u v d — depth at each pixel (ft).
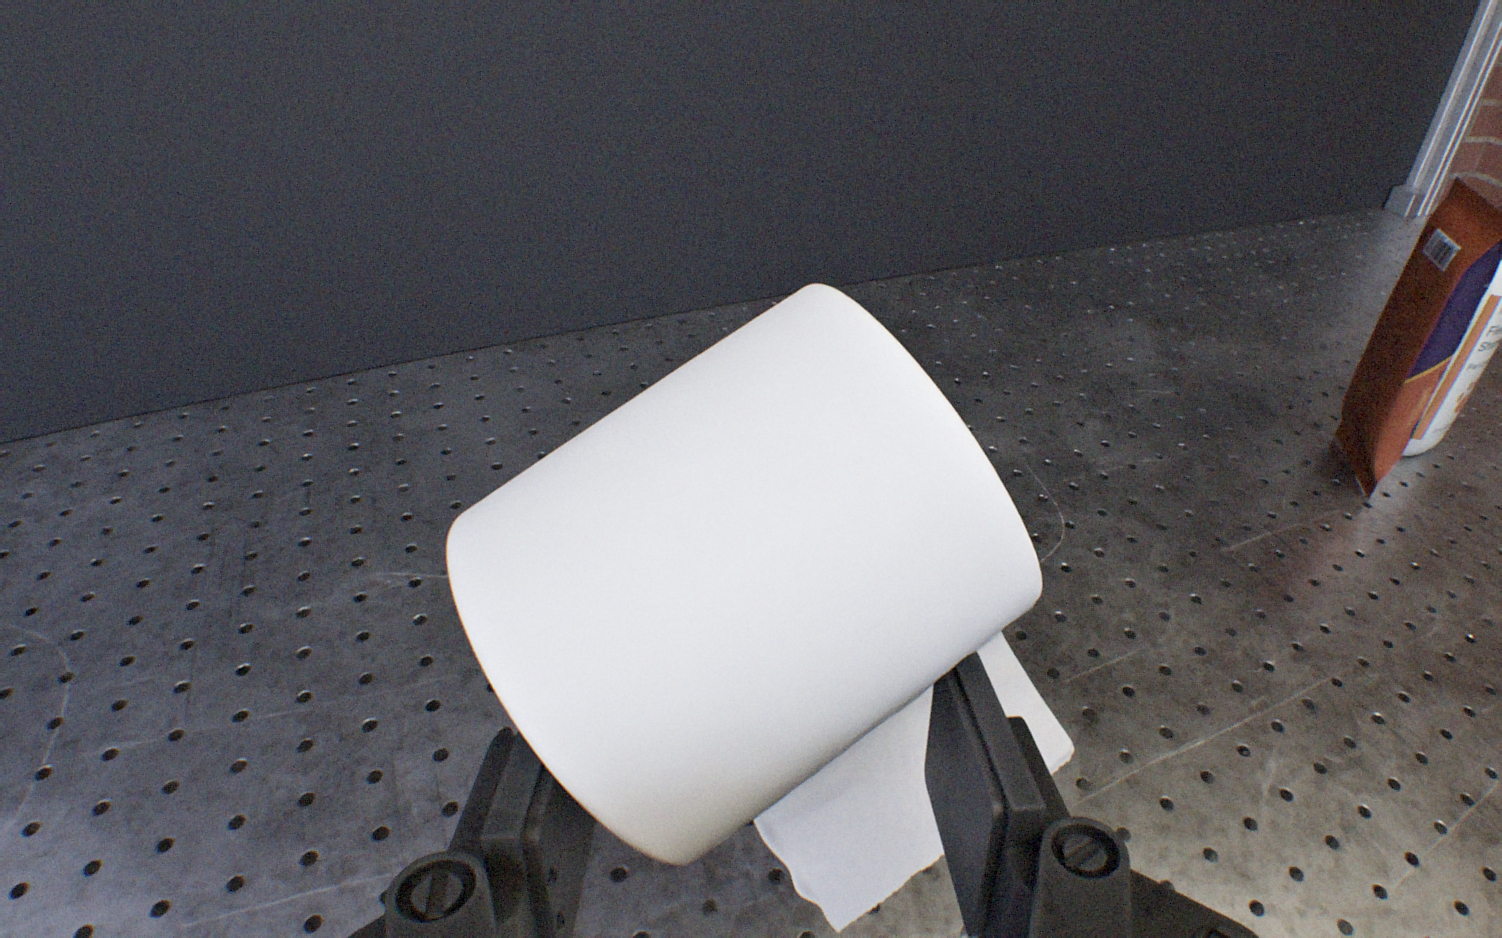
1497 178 4.315
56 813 0.791
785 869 0.887
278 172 1.326
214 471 1.304
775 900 0.856
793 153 1.867
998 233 2.358
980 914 0.367
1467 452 1.811
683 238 1.843
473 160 1.503
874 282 2.204
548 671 0.333
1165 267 2.548
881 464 0.367
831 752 0.401
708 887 0.859
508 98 1.474
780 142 1.833
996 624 0.423
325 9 1.230
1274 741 1.094
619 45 1.527
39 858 0.746
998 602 0.406
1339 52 2.728
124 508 1.201
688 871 0.872
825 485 0.362
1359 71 2.857
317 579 1.144
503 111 1.482
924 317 2.062
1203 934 0.305
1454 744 1.107
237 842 0.811
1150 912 0.318
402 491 1.344
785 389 0.383
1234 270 2.603
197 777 0.864
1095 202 2.501
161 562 1.122
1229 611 1.304
